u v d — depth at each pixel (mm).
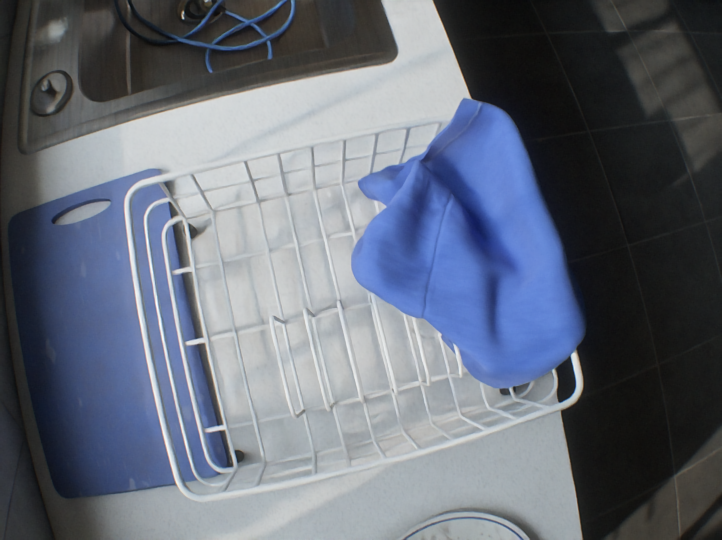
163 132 591
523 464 531
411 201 480
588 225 1568
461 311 445
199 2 848
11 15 611
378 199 557
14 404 499
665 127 1677
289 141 596
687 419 1446
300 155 593
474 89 1647
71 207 558
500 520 499
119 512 493
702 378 1479
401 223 473
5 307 535
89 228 550
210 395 524
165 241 538
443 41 639
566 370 1465
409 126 473
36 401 502
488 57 1680
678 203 1612
